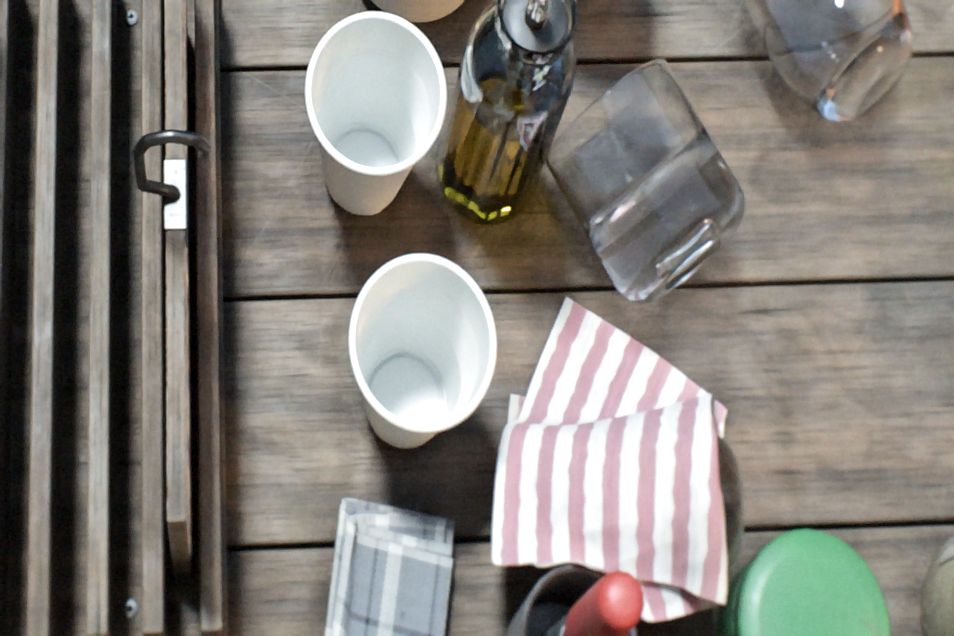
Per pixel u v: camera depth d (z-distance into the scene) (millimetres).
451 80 1141
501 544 995
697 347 1094
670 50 1154
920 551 1061
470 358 1014
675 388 1084
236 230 1103
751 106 1145
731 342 1096
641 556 981
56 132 1040
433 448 1067
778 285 1118
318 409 1071
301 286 1094
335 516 1052
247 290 1092
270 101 1130
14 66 1089
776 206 1124
